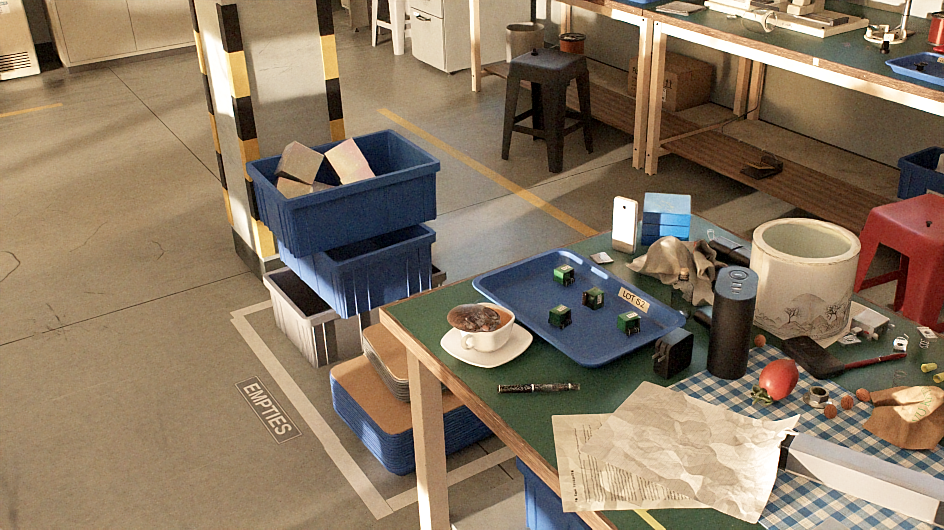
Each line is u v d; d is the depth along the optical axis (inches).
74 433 104.71
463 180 164.44
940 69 117.27
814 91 161.44
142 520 92.16
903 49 125.81
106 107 207.00
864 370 61.30
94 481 97.48
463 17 214.37
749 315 58.32
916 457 53.53
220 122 128.43
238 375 113.70
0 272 139.43
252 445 101.84
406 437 92.83
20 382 113.88
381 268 109.67
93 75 229.40
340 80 219.16
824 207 138.91
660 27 150.69
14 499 95.44
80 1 225.25
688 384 60.43
